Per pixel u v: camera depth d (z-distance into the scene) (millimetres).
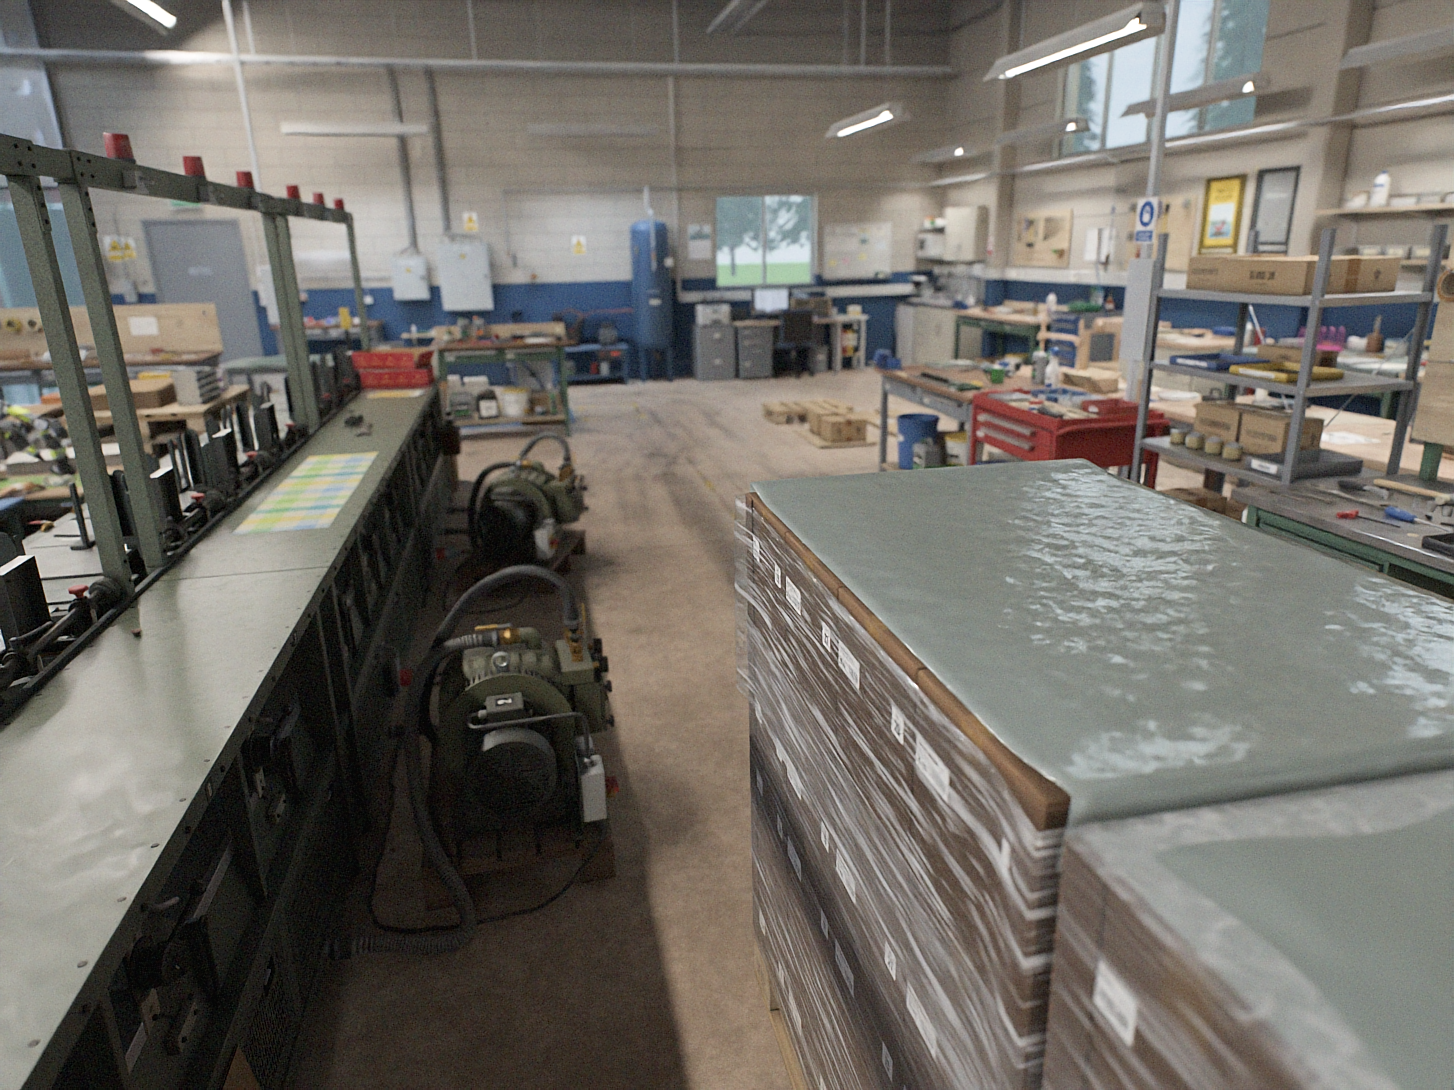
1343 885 751
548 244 12189
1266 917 718
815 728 1588
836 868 1559
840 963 1586
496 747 2511
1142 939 720
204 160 11132
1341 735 952
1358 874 763
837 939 1593
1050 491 1914
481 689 2728
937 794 1102
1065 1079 854
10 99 10522
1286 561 1477
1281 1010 633
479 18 11302
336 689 2819
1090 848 803
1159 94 4567
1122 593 1362
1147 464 5014
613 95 11848
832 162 12648
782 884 1938
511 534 4922
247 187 3863
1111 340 9355
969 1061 1077
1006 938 927
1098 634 1224
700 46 11897
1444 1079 582
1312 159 6832
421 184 11680
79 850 1401
